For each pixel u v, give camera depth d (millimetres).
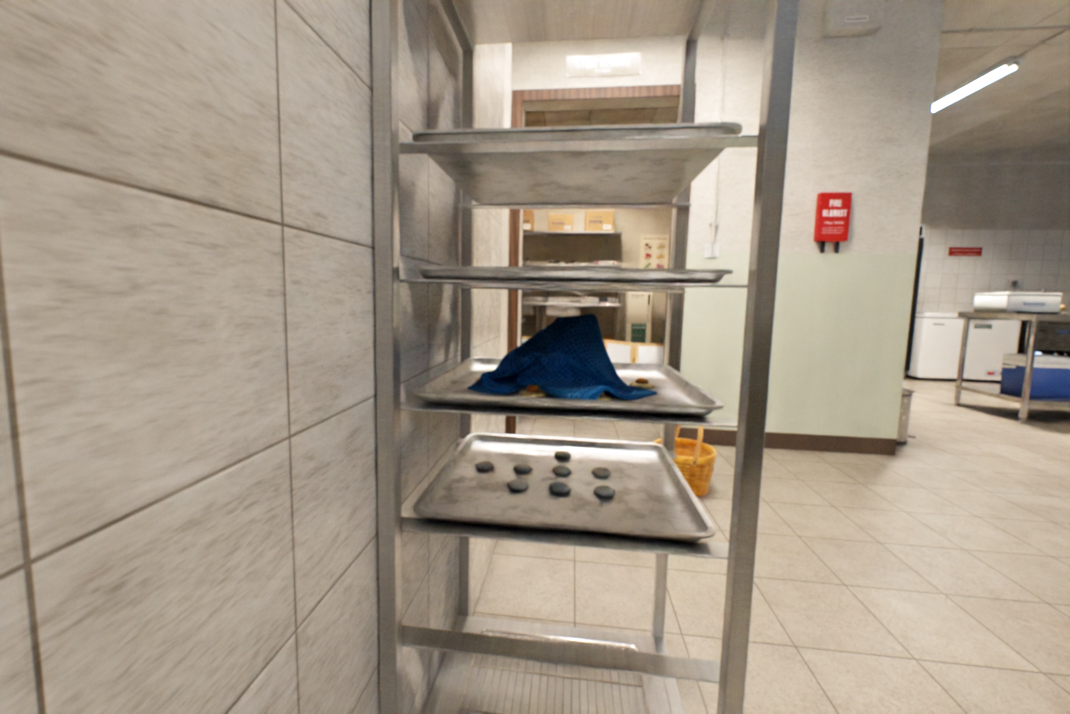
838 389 2699
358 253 531
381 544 599
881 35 2488
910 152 2527
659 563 1000
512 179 734
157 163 274
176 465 294
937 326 5387
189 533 306
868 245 2601
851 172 2574
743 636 551
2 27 198
